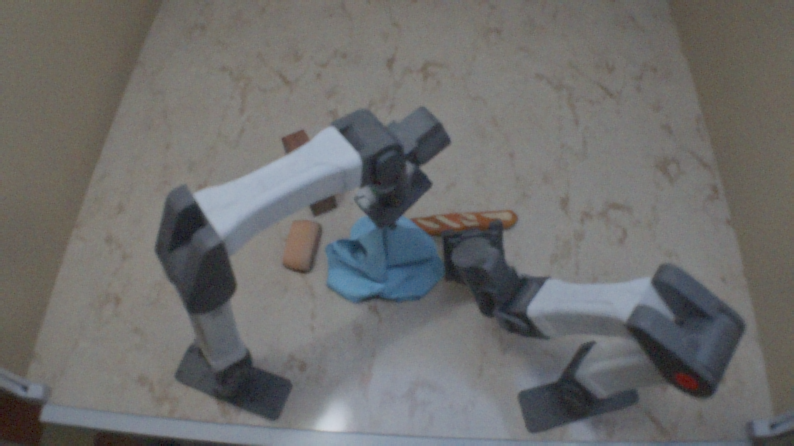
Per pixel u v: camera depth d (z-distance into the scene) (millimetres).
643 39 1349
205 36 1380
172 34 1388
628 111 1237
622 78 1285
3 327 909
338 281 1028
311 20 1395
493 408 937
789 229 903
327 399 950
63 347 998
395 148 676
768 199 970
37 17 952
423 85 1281
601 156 1179
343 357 985
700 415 918
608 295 653
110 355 991
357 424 929
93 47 1150
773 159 955
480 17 1389
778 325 921
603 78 1286
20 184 945
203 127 1237
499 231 931
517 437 913
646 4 1414
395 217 832
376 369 973
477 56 1323
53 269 1055
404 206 834
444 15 1394
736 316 587
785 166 918
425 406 941
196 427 932
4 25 866
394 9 1408
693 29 1272
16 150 928
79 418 938
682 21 1331
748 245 1033
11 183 920
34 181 985
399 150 685
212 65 1329
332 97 1269
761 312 977
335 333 1006
